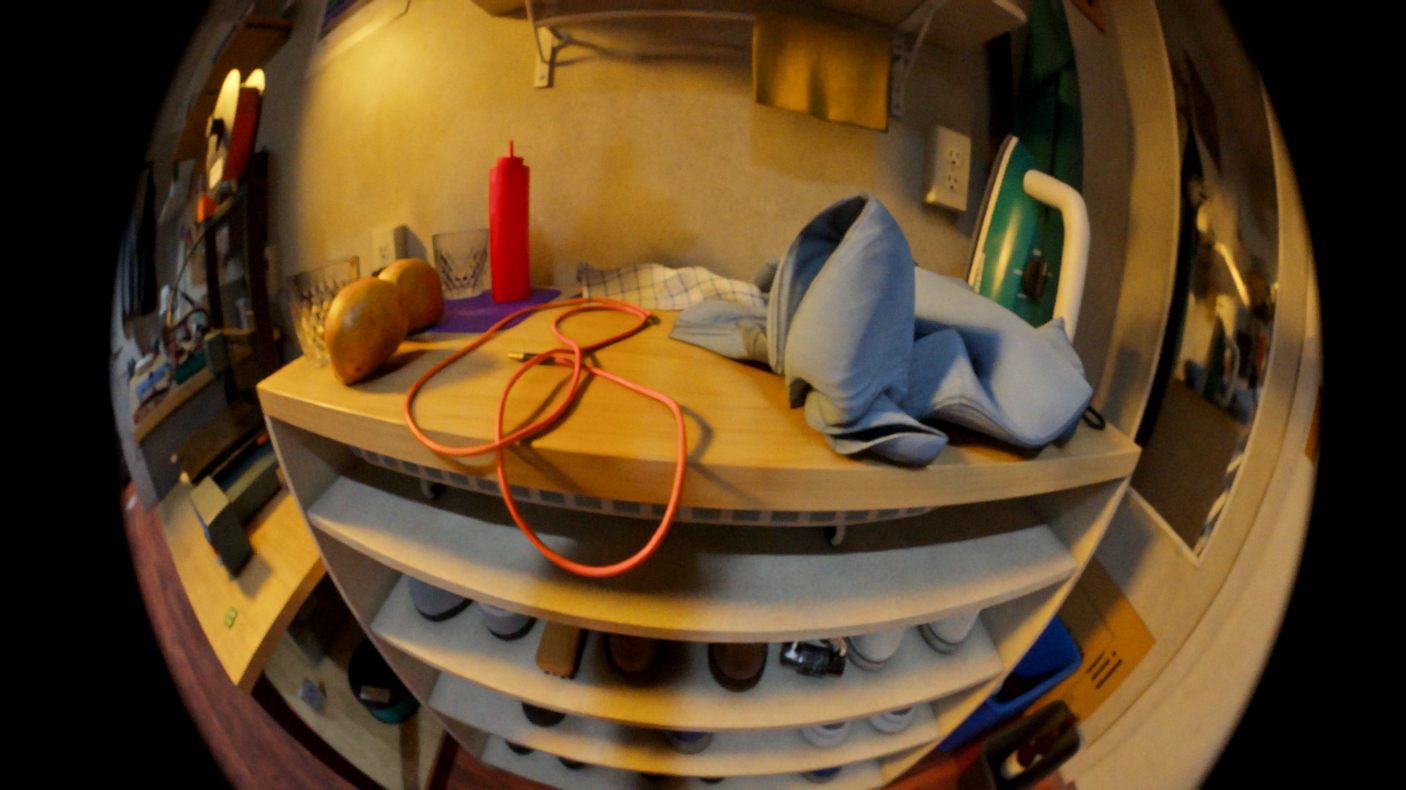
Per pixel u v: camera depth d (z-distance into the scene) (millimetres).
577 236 536
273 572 199
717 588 272
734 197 522
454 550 257
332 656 439
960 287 263
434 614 333
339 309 182
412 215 503
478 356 276
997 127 432
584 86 456
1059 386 178
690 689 344
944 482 193
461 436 179
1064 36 296
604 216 527
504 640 348
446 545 259
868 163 502
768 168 508
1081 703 406
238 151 152
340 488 269
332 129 410
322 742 146
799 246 192
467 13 383
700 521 261
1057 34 306
